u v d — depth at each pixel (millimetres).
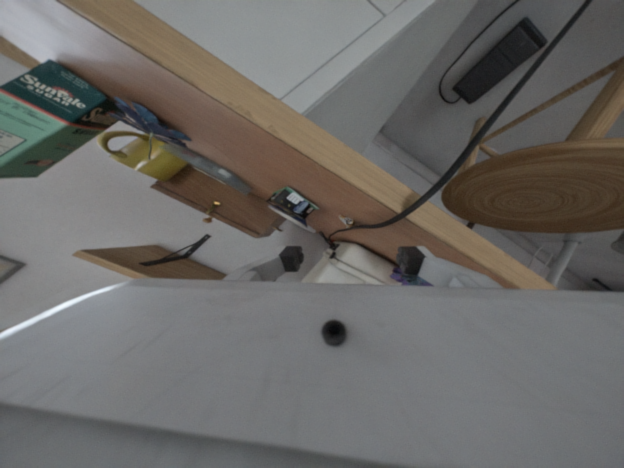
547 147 226
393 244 184
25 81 144
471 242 109
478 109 497
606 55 320
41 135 159
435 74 470
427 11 145
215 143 150
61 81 153
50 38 106
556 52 344
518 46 344
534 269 994
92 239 516
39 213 489
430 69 465
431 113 572
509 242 950
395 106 446
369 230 177
